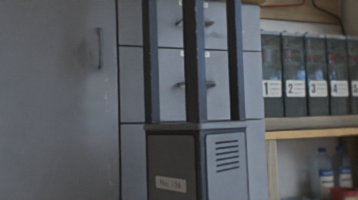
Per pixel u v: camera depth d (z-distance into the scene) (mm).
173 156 663
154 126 704
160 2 934
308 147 1582
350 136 1593
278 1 1573
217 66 977
